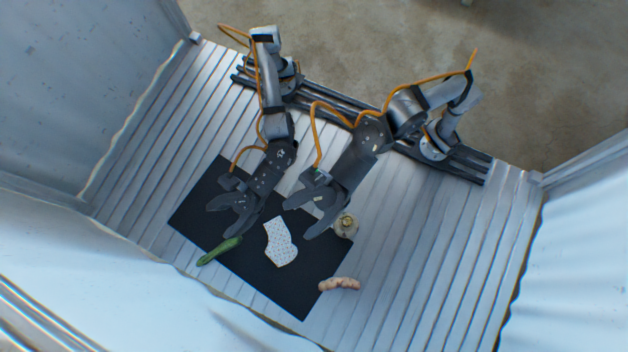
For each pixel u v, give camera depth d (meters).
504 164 1.249
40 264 0.594
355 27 2.304
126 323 0.537
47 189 1.079
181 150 1.319
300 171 1.277
